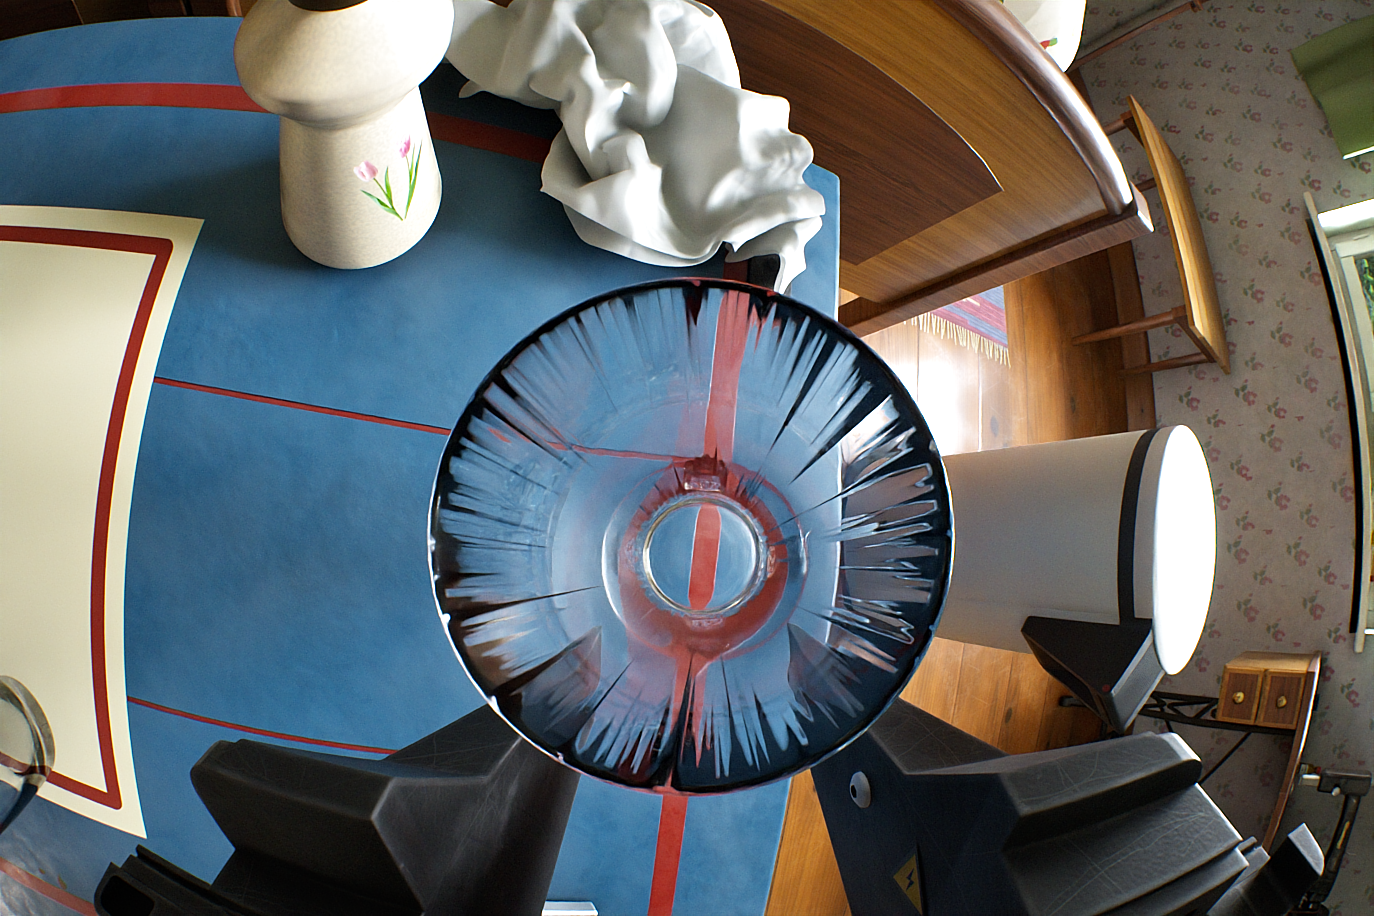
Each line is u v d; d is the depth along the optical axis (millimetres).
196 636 174
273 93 101
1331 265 826
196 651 173
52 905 91
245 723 178
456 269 236
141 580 164
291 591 196
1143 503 459
